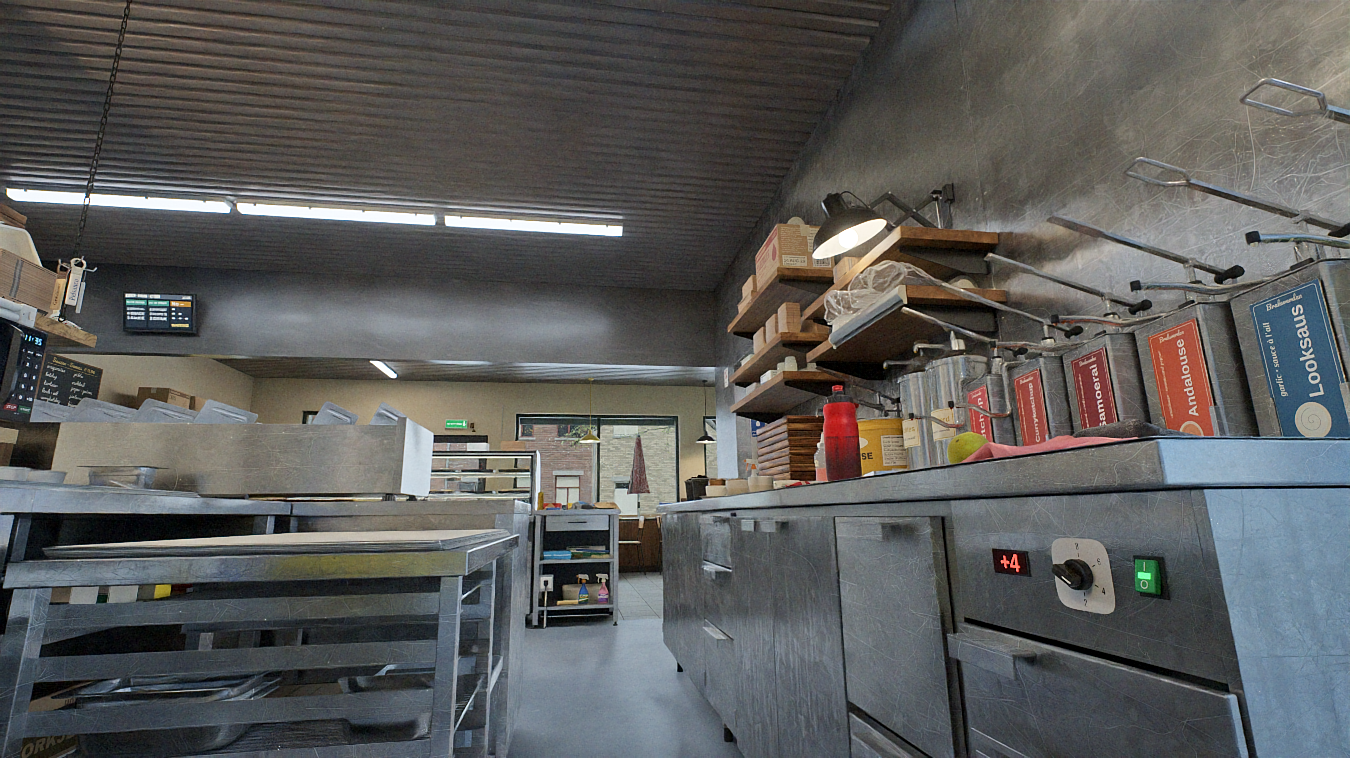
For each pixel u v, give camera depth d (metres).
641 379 9.328
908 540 0.915
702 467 9.623
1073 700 0.622
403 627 1.847
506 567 1.876
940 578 0.850
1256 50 1.153
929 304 1.814
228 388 8.198
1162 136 1.335
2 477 1.527
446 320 5.225
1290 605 0.501
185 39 2.648
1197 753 0.499
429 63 2.809
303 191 3.866
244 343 4.922
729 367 5.050
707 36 2.672
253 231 4.399
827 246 2.137
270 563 0.940
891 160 2.494
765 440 2.863
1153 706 0.537
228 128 3.237
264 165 3.578
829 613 1.185
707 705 2.695
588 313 5.442
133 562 0.912
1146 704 0.544
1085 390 1.278
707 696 2.267
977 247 1.867
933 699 0.845
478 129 3.275
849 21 2.598
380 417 2.075
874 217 1.919
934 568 0.852
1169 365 1.099
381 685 1.045
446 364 8.270
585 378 9.206
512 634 1.980
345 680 1.027
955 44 2.082
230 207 3.984
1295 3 1.091
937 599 0.843
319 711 0.939
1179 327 1.073
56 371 5.459
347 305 5.118
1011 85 1.807
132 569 0.910
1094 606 0.615
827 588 1.196
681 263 5.072
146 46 2.694
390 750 0.943
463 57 2.762
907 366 2.343
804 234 2.976
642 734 2.349
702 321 5.600
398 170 3.669
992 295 1.800
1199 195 1.253
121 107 3.063
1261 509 0.516
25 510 0.948
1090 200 1.520
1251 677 0.481
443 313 5.233
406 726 0.978
